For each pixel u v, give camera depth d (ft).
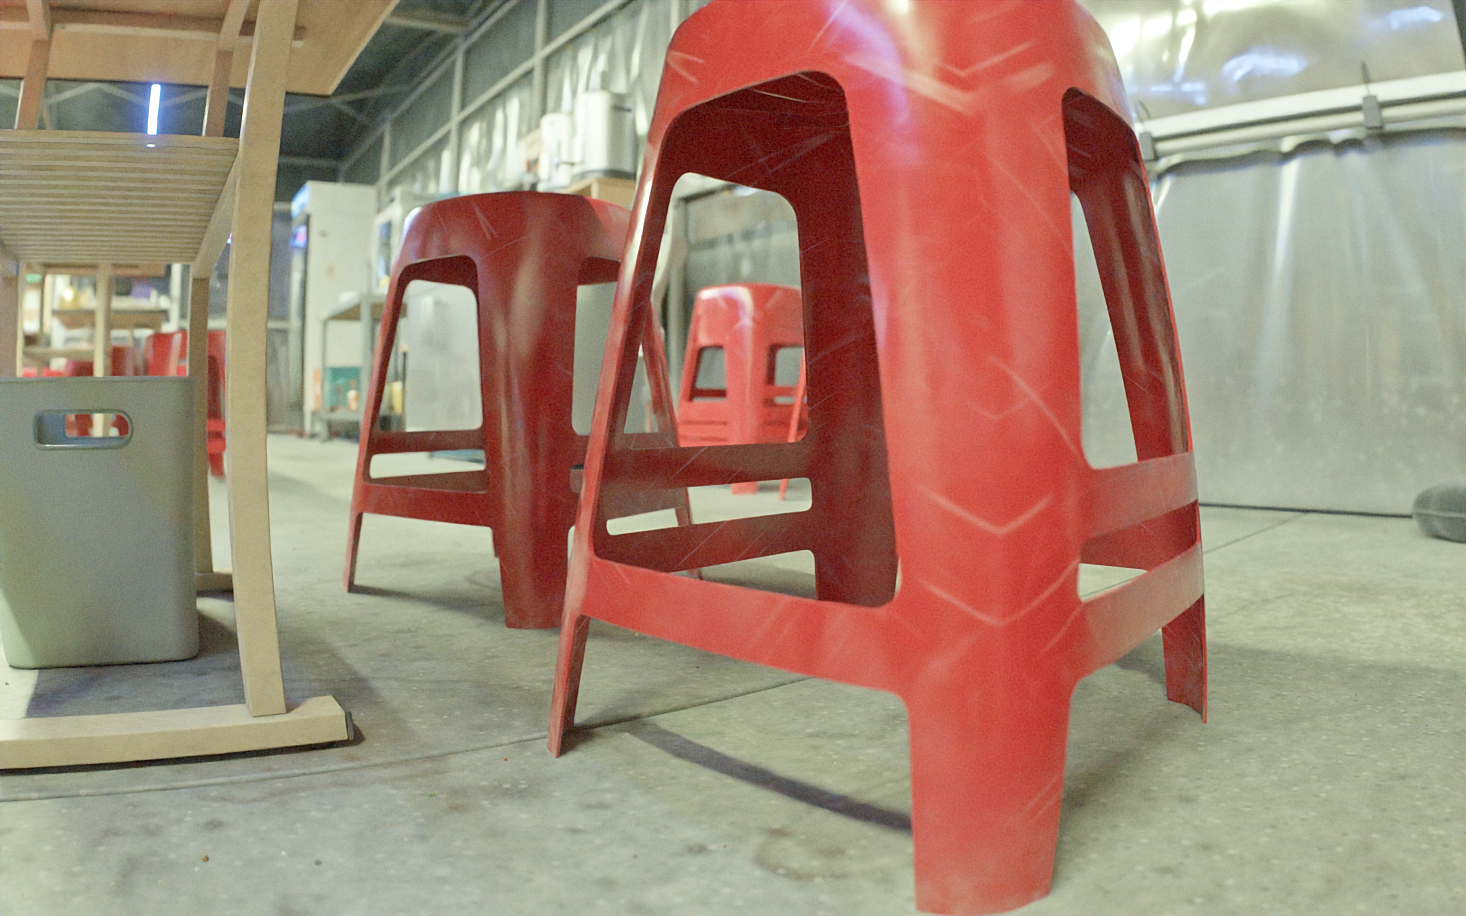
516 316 3.005
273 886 1.097
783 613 1.325
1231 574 3.381
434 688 2.170
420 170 19.211
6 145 1.402
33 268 7.465
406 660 2.410
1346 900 0.932
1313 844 1.116
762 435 7.510
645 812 1.495
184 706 1.821
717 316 7.773
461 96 16.902
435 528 5.237
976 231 1.246
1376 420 4.673
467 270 3.916
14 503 1.857
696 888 1.218
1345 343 4.843
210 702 1.877
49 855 1.020
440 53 18.452
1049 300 1.247
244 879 1.100
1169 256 5.932
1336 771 1.366
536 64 13.755
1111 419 6.384
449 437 3.937
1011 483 1.187
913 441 1.222
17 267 2.572
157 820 1.230
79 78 3.269
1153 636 2.536
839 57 1.348
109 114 19.535
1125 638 1.297
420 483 3.801
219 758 1.550
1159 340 1.830
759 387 7.530
